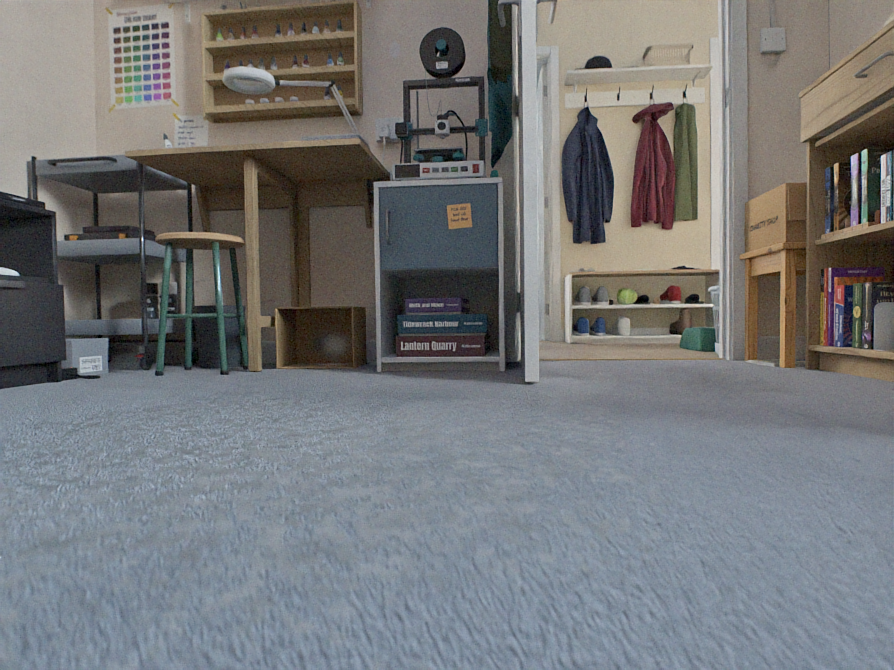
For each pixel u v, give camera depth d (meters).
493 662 0.281
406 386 1.453
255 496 0.553
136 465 0.675
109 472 0.647
